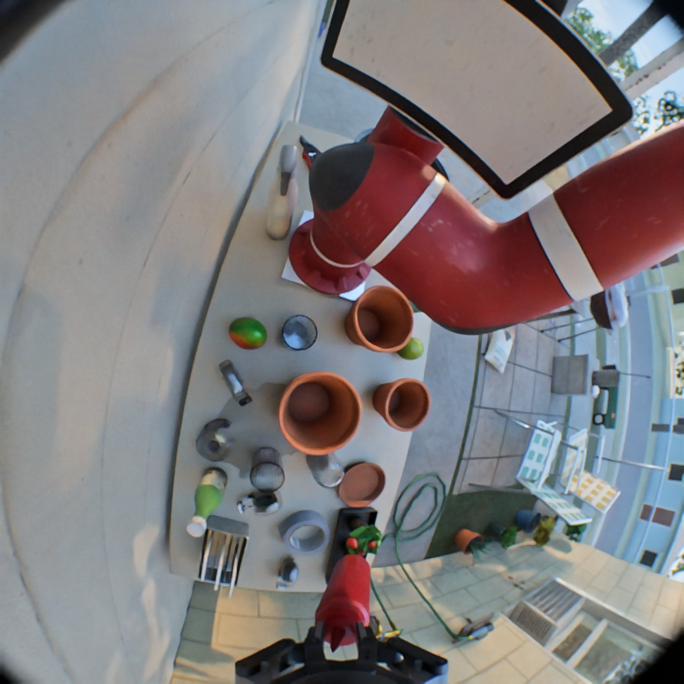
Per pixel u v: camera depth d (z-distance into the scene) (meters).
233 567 0.367
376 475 0.537
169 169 0.223
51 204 0.092
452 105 0.148
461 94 0.134
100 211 0.147
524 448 1.691
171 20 0.086
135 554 0.262
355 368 0.566
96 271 0.166
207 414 0.478
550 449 1.018
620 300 1.139
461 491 1.480
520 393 1.725
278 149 0.596
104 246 0.168
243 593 0.853
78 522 0.142
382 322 0.570
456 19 0.077
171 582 0.453
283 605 0.829
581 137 0.093
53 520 0.107
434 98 0.151
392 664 0.072
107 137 0.117
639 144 0.057
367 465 0.535
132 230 0.202
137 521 0.287
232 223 0.566
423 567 1.252
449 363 1.561
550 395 1.855
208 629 0.552
